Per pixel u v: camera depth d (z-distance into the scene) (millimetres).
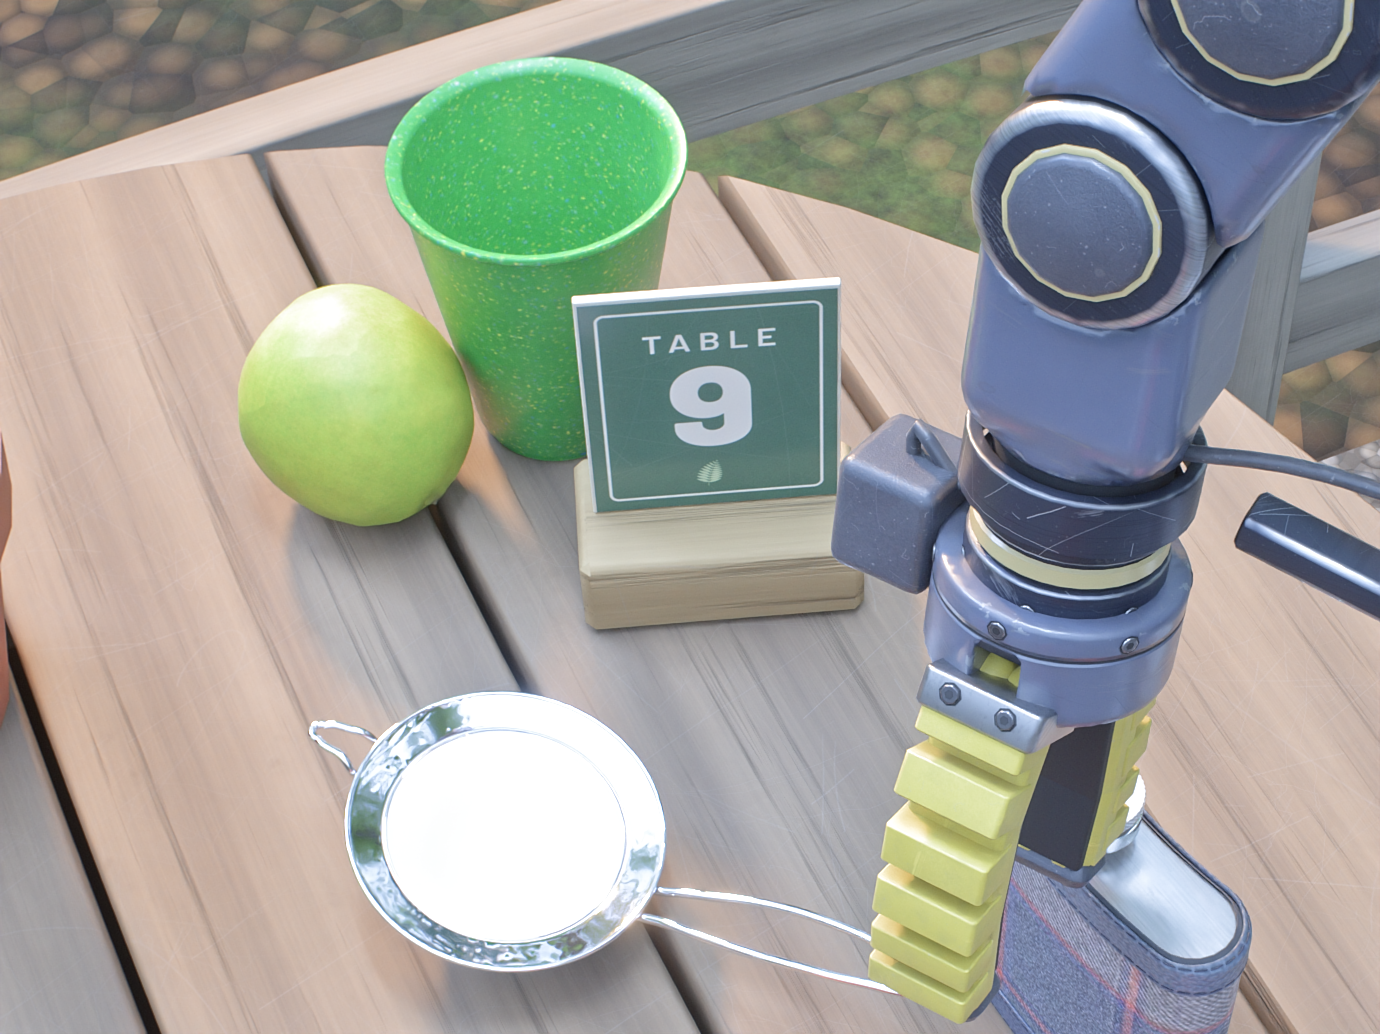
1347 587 506
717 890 742
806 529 779
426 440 775
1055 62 449
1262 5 417
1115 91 445
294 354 765
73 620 787
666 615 788
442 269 755
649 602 782
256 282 870
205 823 747
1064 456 497
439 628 791
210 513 813
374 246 882
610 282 759
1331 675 794
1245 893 749
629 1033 715
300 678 778
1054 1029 694
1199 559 818
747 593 785
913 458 539
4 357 848
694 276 879
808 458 772
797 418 758
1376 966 737
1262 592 811
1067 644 518
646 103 776
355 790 710
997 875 546
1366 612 507
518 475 826
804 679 785
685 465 768
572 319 765
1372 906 748
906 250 889
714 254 885
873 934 565
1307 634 803
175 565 800
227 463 825
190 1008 713
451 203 795
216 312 862
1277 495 834
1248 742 779
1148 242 454
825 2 1364
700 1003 727
